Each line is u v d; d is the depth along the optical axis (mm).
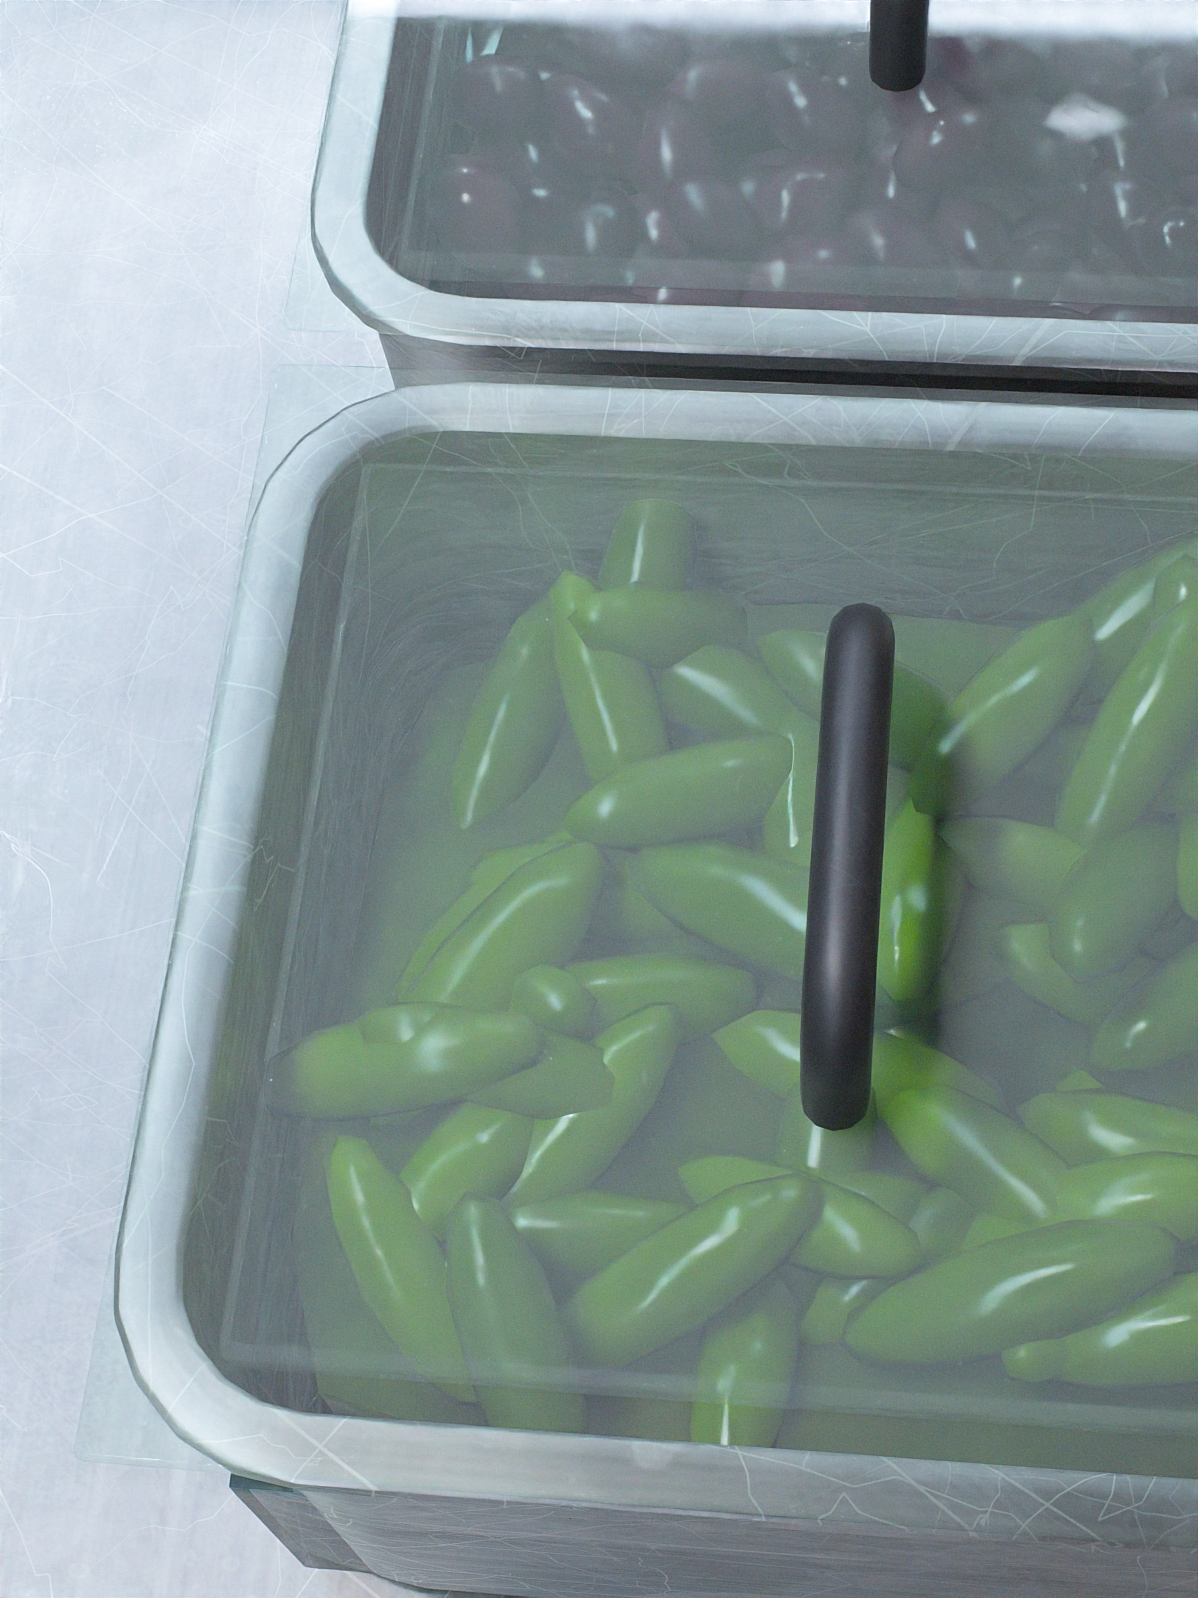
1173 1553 344
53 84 604
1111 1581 390
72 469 555
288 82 599
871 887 356
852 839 358
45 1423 463
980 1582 398
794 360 434
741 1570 406
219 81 601
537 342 437
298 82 599
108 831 515
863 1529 348
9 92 603
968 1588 402
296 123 594
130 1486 457
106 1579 450
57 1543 453
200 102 598
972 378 444
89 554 545
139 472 553
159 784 519
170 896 508
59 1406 464
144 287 575
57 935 506
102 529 547
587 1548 402
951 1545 378
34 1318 472
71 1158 485
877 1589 409
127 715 527
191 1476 457
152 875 510
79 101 601
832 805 361
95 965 502
